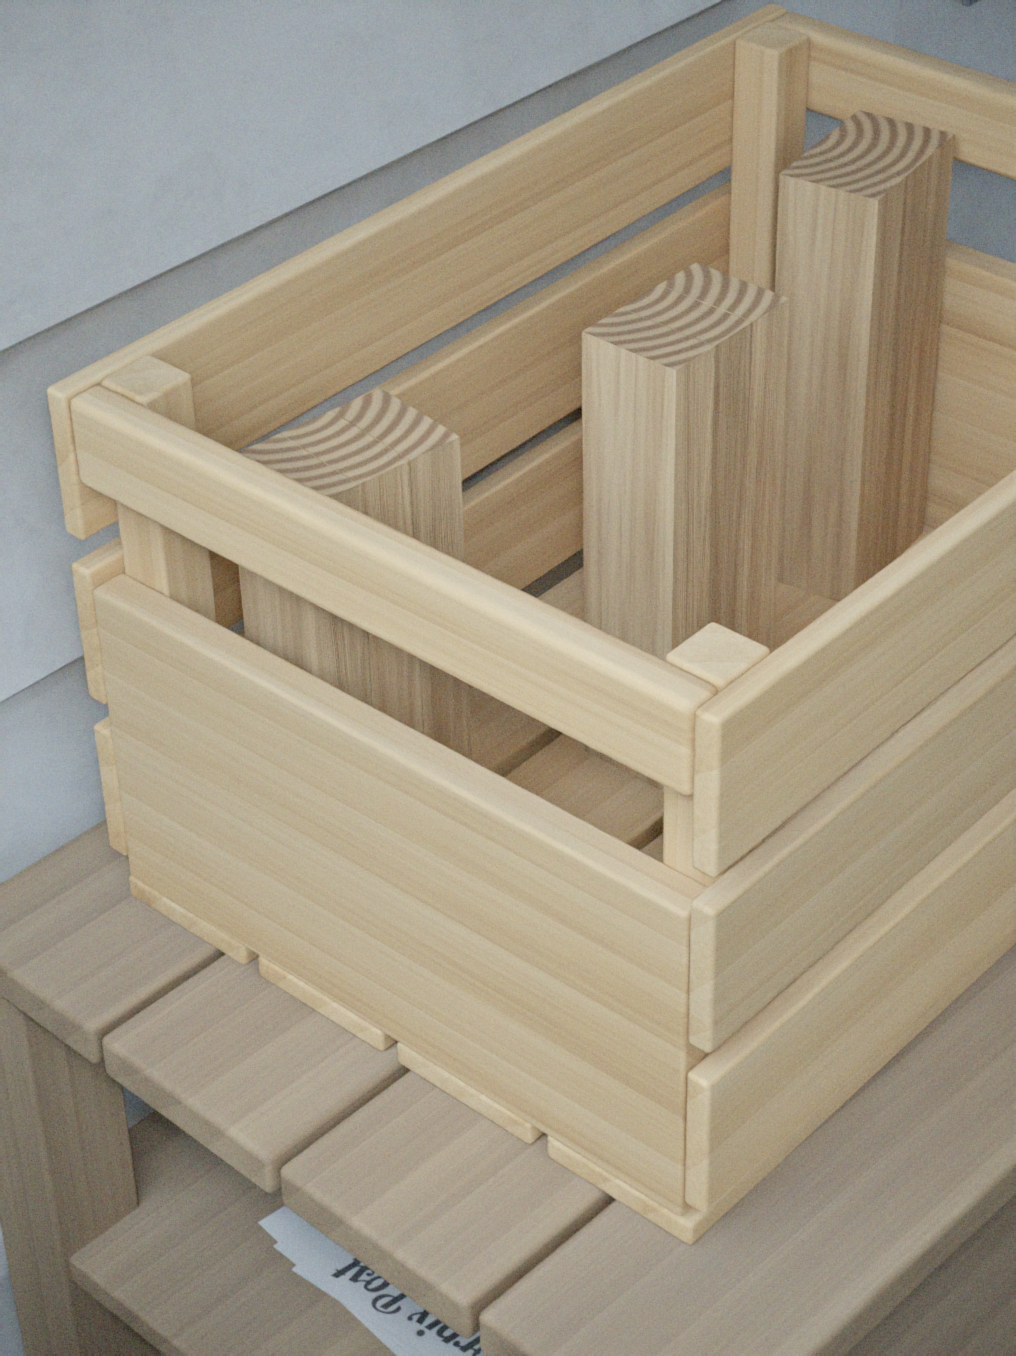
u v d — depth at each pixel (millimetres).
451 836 955
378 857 992
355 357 1104
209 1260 1205
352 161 1153
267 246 1159
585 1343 943
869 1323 964
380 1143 1018
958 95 1178
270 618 1020
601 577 1119
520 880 940
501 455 1205
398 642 923
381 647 1025
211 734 1029
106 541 1143
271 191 1126
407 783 958
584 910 923
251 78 1101
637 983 923
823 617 874
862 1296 957
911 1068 1042
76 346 1102
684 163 1223
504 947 965
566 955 942
